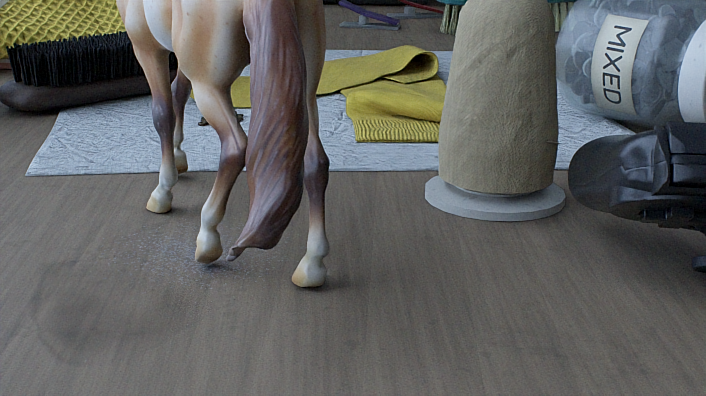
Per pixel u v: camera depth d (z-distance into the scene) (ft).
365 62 2.467
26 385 0.983
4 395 0.964
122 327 1.108
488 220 1.463
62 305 1.159
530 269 1.292
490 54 1.424
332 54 2.674
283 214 1.019
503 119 1.437
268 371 1.020
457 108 1.469
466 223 1.451
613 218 1.485
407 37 2.975
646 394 0.992
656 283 1.257
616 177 1.197
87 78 2.035
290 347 1.071
